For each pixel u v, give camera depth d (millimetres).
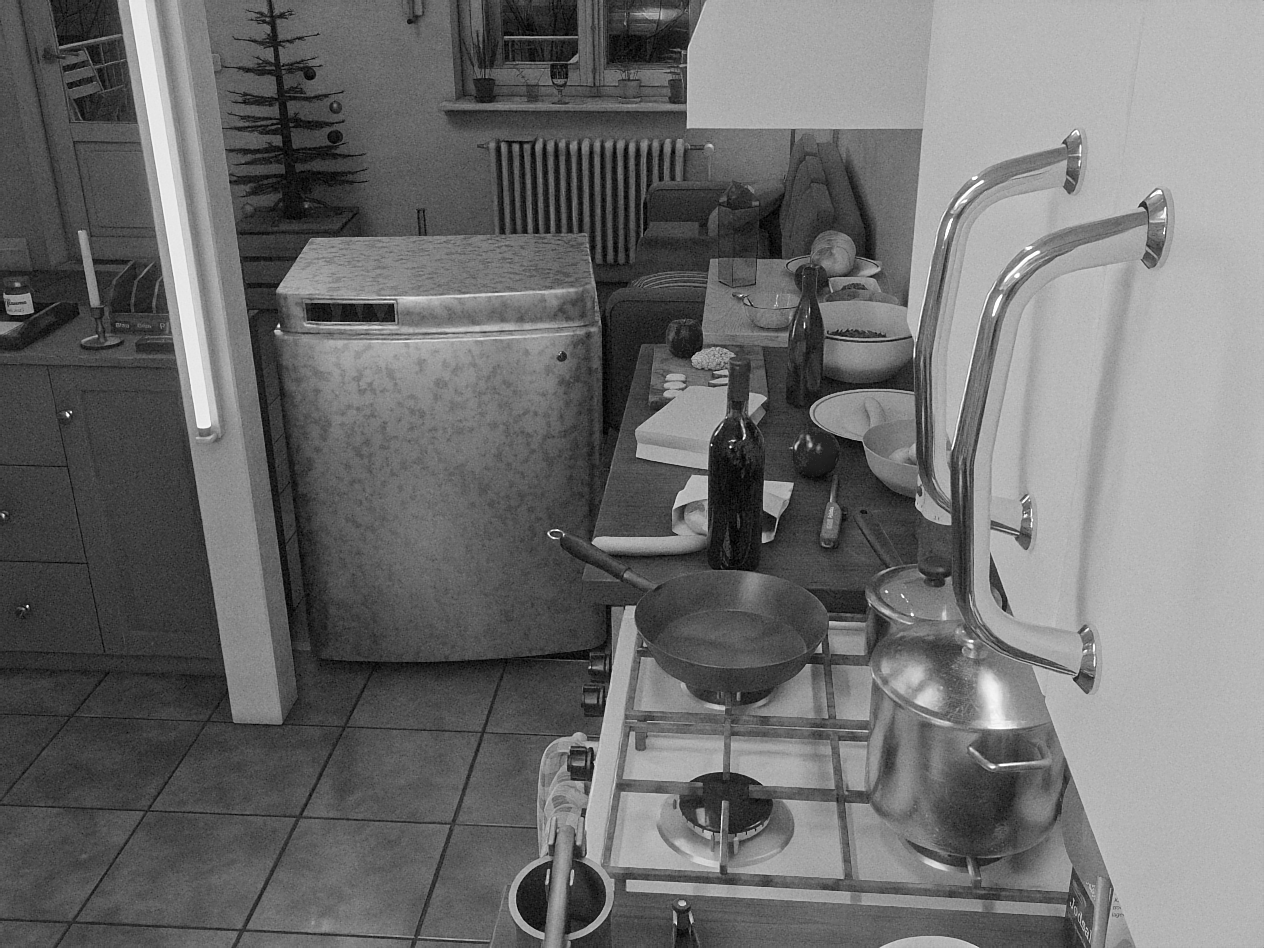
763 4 912
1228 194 290
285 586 3510
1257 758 266
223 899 2552
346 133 6479
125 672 3303
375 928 2474
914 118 934
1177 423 318
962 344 629
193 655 3228
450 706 3148
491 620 3223
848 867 1280
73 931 2480
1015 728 1208
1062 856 1345
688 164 6395
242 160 6579
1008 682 1248
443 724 3080
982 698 1232
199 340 2676
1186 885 305
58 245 6967
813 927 1186
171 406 2965
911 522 1950
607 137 6376
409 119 6424
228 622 2975
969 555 371
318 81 6389
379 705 3155
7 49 6465
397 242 3354
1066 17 443
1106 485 377
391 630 3222
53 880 2609
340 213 6261
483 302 2929
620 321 4275
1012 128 527
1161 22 341
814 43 919
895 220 3747
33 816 2791
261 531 2908
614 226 6490
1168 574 322
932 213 744
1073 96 430
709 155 6168
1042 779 1252
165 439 2995
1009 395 516
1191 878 302
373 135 6471
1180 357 318
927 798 1262
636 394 2465
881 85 927
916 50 915
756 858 1338
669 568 1822
